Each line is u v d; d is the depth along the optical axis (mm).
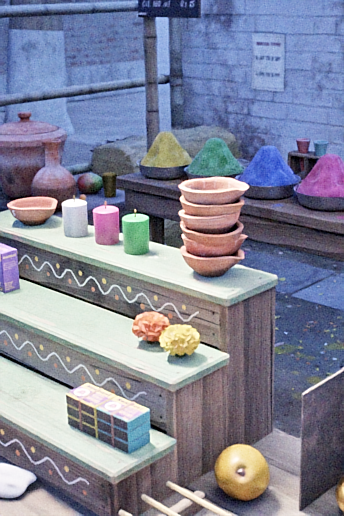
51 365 1118
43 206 1325
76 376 1083
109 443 953
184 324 1056
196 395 982
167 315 1075
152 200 2829
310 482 954
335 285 4009
